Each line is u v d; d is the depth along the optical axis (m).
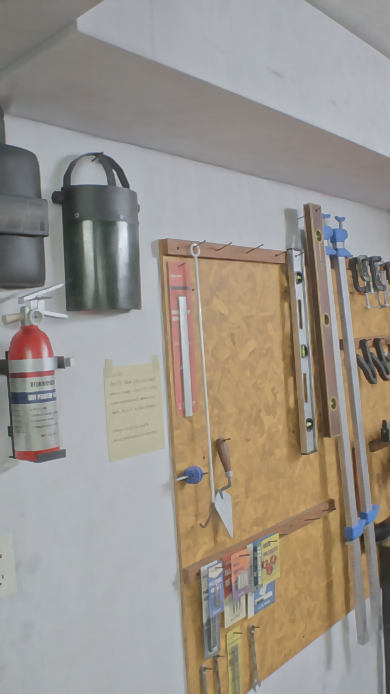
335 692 1.965
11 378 1.065
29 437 1.054
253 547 1.597
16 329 1.135
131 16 0.915
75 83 1.016
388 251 2.345
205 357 1.512
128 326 1.342
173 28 0.984
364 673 2.118
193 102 1.137
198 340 1.495
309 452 1.763
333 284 1.995
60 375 1.205
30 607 1.136
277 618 1.710
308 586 1.834
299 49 1.273
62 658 1.184
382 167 1.695
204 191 1.546
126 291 1.237
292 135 1.369
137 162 1.376
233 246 1.578
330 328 1.826
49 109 1.124
